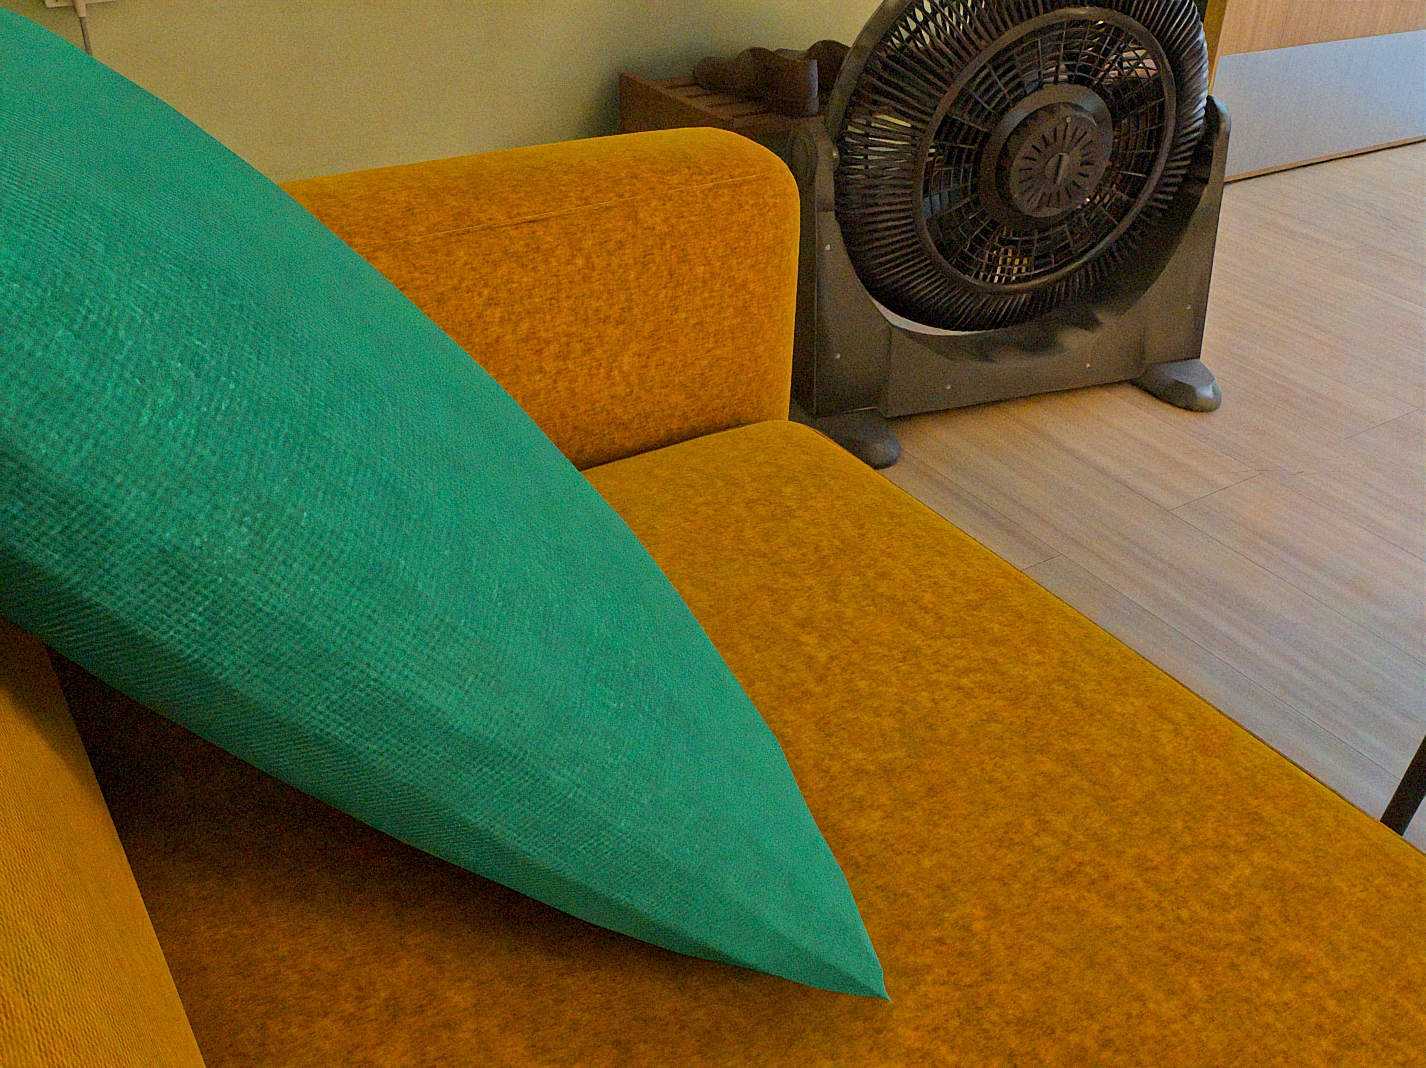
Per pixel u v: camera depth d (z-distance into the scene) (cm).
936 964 46.5
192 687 28.7
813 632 62.6
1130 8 151.3
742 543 69.0
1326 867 51.0
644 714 35.6
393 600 29.1
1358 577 144.5
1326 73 263.9
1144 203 170.2
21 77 31.7
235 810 51.3
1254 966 46.6
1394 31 270.4
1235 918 48.5
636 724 35.2
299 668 28.4
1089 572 143.9
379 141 178.4
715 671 41.3
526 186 72.2
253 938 46.1
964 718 57.8
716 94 189.9
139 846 49.6
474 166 72.9
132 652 27.6
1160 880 50.1
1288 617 137.8
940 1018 44.5
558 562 35.2
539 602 33.1
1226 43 242.4
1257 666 130.5
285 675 28.5
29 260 23.7
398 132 179.3
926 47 146.5
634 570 40.4
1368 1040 44.1
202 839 50.0
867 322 162.9
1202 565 145.7
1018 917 48.4
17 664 37.1
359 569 28.4
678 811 36.2
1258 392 183.1
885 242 160.8
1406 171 277.3
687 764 36.7
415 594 29.5
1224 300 211.3
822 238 156.1
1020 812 53.0
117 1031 25.7
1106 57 154.5
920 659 61.2
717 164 78.0
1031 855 51.0
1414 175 275.0
